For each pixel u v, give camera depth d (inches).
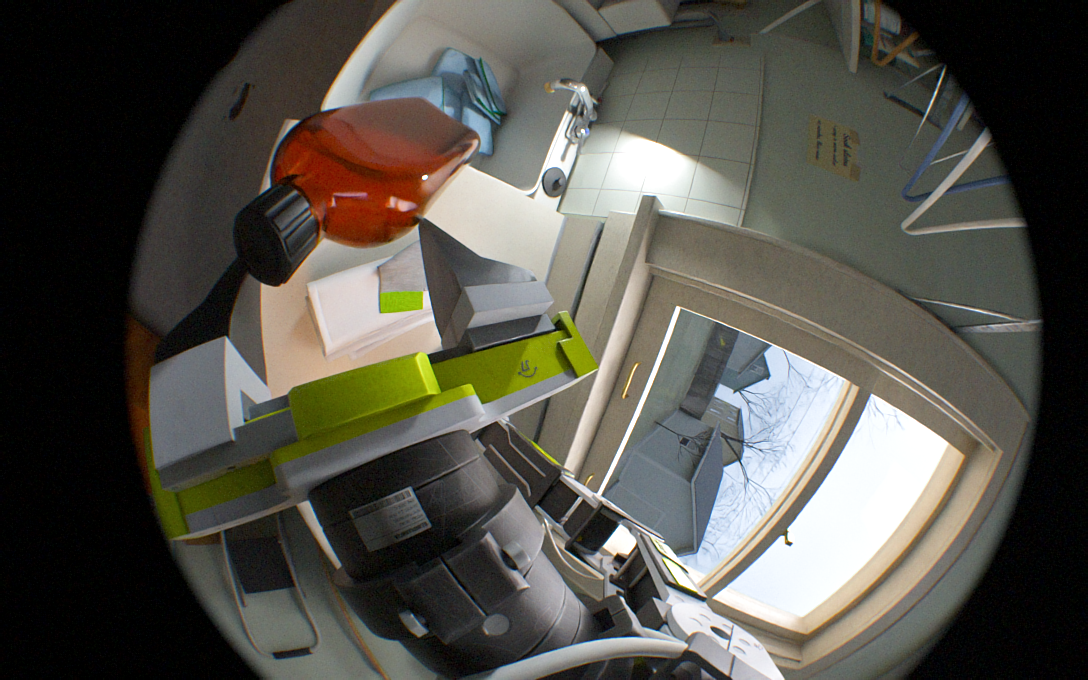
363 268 10.41
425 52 12.40
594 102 19.00
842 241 10.84
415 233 13.55
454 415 2.08
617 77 19.24
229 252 11.61
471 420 2.32
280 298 7.73
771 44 8.78
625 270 18.21
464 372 3.17
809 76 8.15
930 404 7.52
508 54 18.12
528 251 21.59
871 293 9.49
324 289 8.56
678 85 15.70
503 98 23.09
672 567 5.43
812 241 12.25
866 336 9.92
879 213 8.44
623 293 18.41
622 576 8.27
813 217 11.91
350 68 5.12
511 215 18.66
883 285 8.64
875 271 9.50
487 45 15.99
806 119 10.12
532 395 3.68
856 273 9.84
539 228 21.39
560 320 4.94
